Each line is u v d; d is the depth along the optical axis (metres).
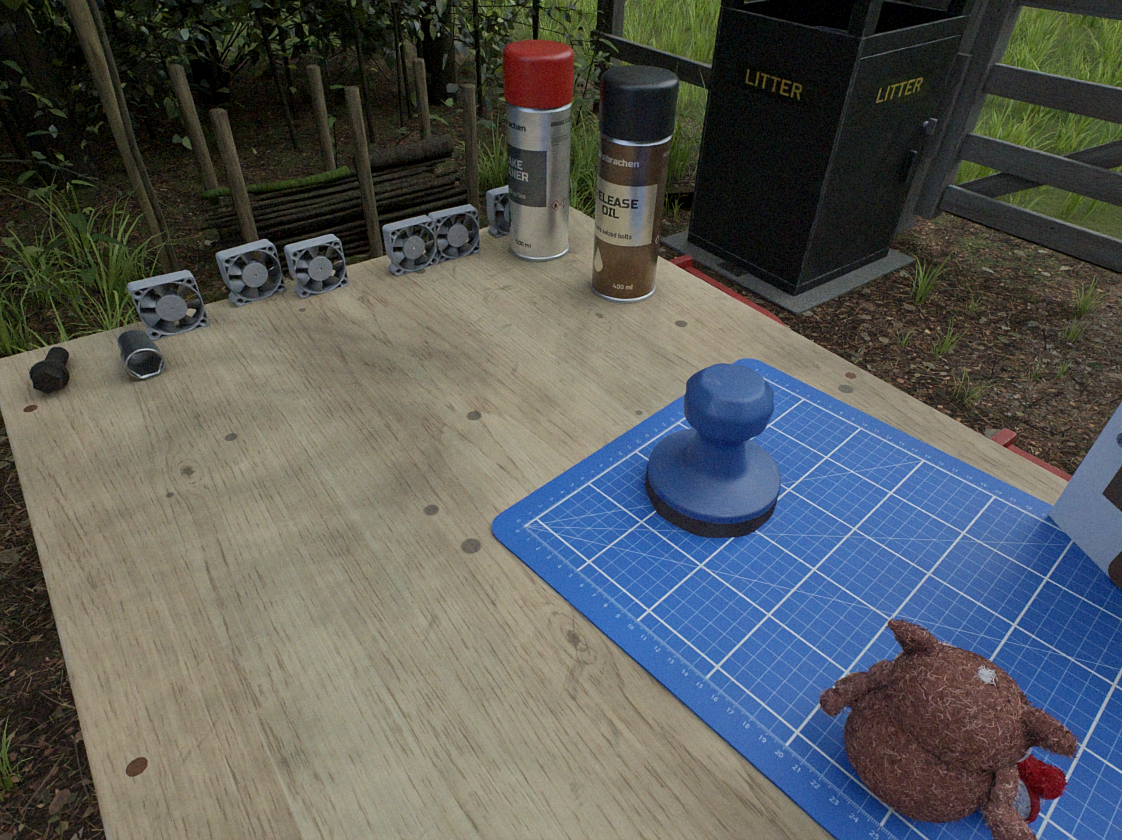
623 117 0.602
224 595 0.435
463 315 0.687
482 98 3.705
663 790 0.352
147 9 2.597
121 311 2.002
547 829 0.338
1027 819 0.332
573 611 0.430
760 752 0.366
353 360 0.626
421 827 0.338
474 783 0.353
